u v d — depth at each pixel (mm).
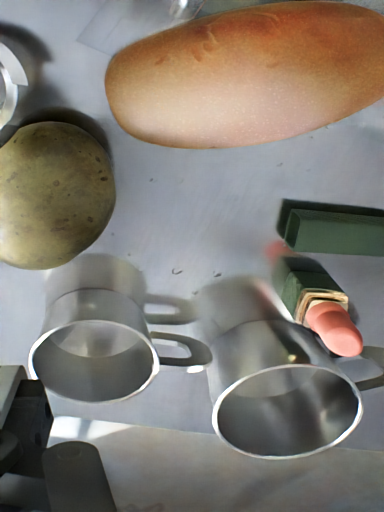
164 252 463
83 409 505
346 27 371
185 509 1647
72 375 457
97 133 429
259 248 468
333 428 452
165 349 492
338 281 483
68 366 465
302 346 447
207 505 1648
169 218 455
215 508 1654
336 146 445
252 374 415
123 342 482
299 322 448
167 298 476
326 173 452
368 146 447
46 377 434
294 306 451
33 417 192
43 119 423
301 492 1657
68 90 417
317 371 503
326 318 417
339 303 436
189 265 468
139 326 430
